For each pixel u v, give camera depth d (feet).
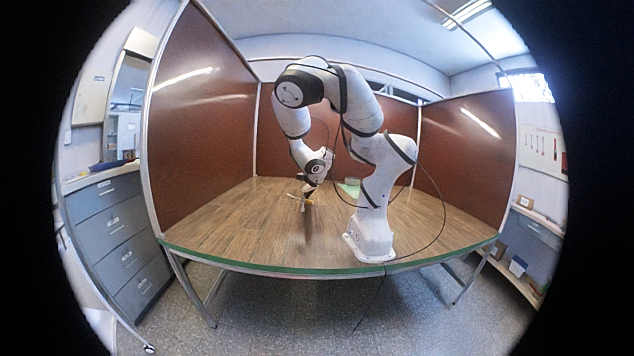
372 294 3.162
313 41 5.118
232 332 1.884
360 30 4.254
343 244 1.655
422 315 2.194
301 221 2.156
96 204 0.694
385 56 5.232
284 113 1.369
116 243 1.056
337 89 0.981
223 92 2.405
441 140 3.668
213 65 1.788
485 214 2.017
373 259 1.346
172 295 2.130
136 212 1.682
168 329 1.261
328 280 3.714
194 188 2.029
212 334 1.676
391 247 1.534
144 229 1.863
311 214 2.417
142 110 0.795
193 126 1.798
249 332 1.993
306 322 2.431
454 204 3.155
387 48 5.070
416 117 4.663
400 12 2.383
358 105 1.034
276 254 1.407
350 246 1.579
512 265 1.409
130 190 1.535
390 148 1.263
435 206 3.123
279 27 4.431
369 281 3.630
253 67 5.461
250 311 2.506
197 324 1.749
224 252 1.301
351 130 1.293
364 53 5.255
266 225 1.950
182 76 1.223
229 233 1.642
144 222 1.885
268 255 1.376
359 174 5.223
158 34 1.344
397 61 5.266
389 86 4.585
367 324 2.315
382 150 1.337
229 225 1.819
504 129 1.293
